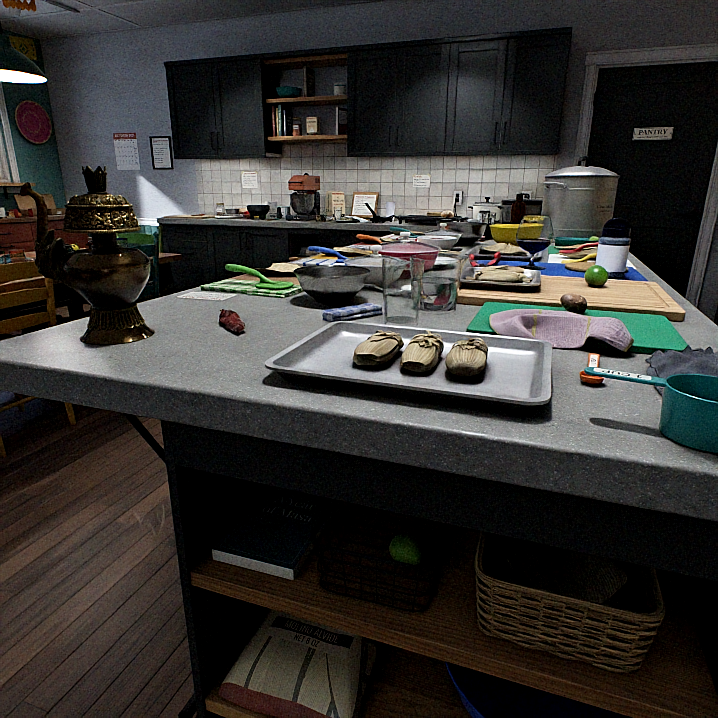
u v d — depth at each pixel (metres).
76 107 5.490
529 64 3.713
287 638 0.905
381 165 4.583
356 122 4.242
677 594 0.747
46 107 5.552
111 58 5.181
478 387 0.636
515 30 3.954
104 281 0.768
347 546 0.842
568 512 0.546
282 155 4.865
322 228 4.256
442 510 0.598
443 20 4.097
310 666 0.857
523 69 3.735
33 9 3.711
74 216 0.750
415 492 0.603
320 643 0.898
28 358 0.737
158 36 4.944
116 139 5.437
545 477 0.506
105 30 5.065
